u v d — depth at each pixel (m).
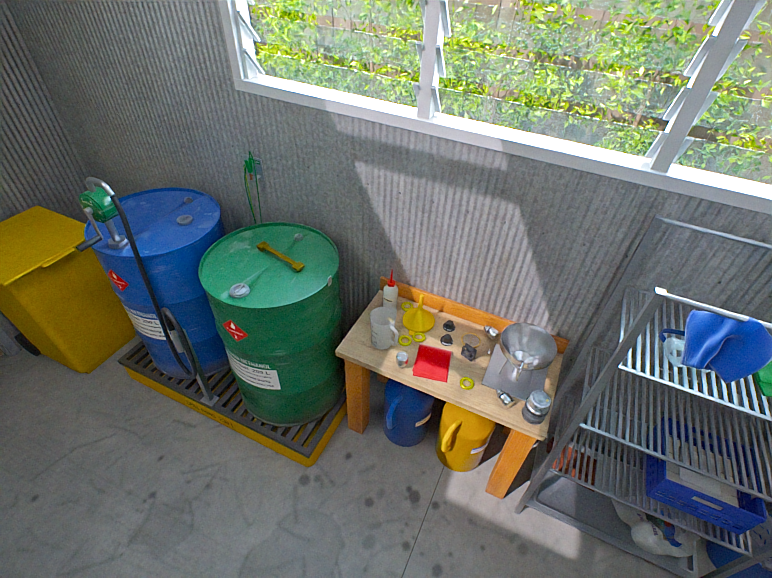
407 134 1.583
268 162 1.964
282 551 1.915
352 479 2.169
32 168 2.379
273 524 1.995
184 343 1.770
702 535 1.592
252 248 1.885
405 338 1.915
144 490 2.075
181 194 2.181
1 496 2.021
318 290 1.682
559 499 2.020
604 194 1.420
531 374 1.797
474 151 1.515
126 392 2.467
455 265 1.871
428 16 1.329
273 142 1.883
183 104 1.967
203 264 1.785
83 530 1.934
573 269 1.642
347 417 2.425
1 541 1.885
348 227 2.002
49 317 2.190
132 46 1.881
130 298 1.963
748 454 1.455
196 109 1.956
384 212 1.859
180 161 2.226
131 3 1.751
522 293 1.816
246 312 1.620
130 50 1.903
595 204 1.449
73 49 2.048
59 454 2.182
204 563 1.865
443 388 1.729
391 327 1.960
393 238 1.924
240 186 2.146
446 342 1.895
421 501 2.107
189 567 1.851
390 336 1.919
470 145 1.509
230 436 2.303
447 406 2.084
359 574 1.866
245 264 1.802
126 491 2.068
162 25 1.752
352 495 2.111
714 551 1.952
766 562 1.728
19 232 2.199
